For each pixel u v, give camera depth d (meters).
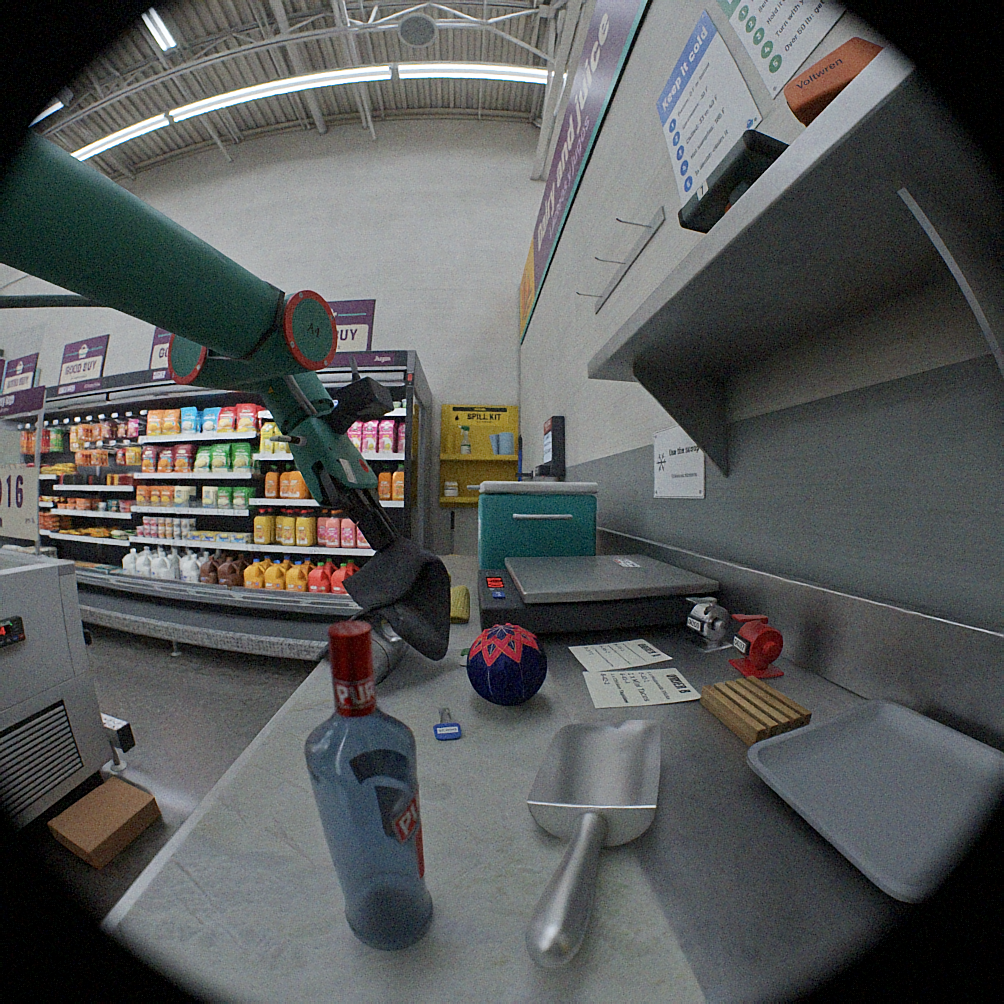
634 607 0.508
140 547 2.812
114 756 0.858
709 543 0.616
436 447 3.189
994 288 0.125
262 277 3.062
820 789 0.161
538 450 2.354
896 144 0.101
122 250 0.144
